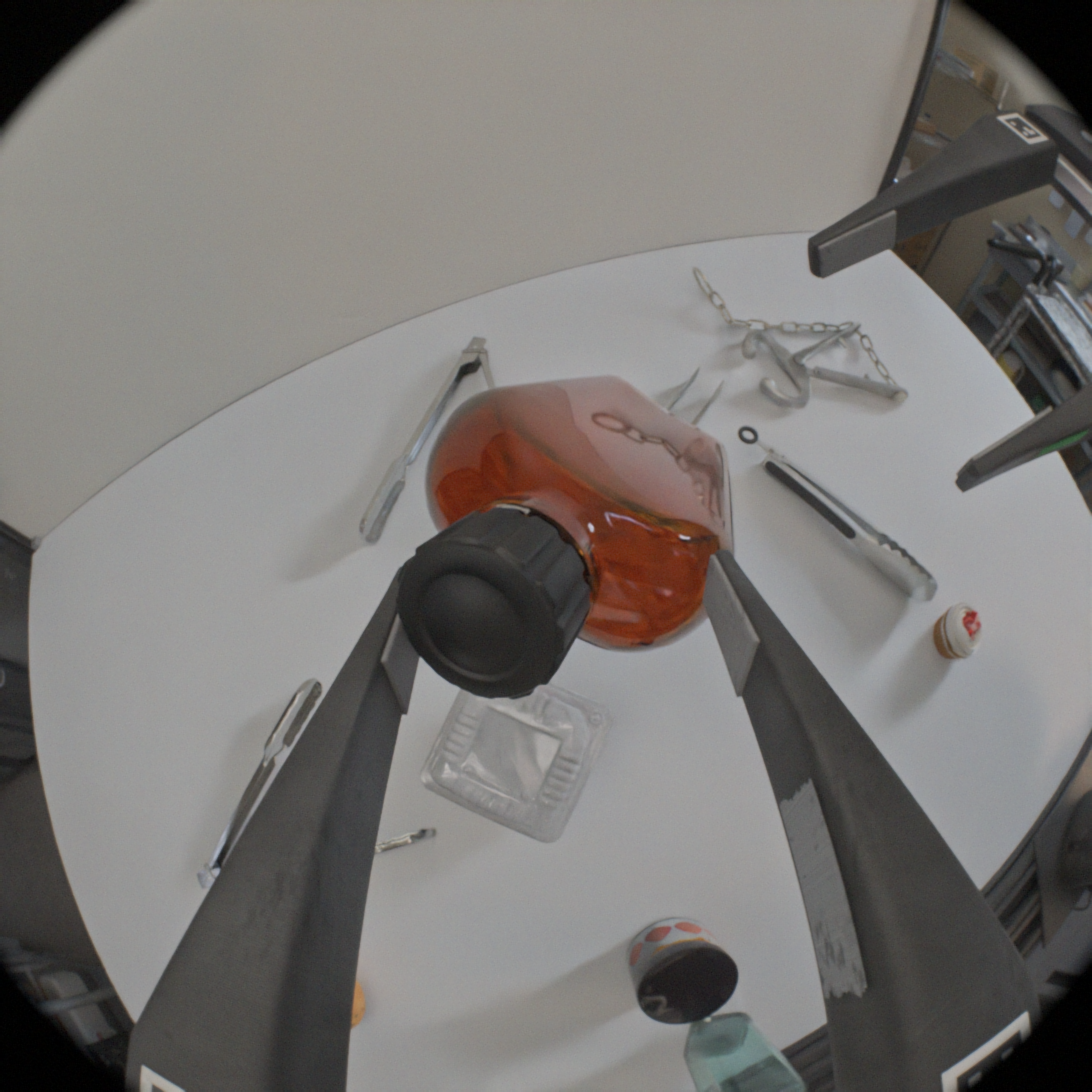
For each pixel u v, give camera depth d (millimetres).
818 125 501
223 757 423
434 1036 302
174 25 126
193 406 574
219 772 416
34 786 1092
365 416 582
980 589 460
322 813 53
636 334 619
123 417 505
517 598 75
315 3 191
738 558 492
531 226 586
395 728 83
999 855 319
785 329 626
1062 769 341
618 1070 278
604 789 412
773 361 599
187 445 589
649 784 411
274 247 444
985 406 578
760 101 452
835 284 680
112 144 202
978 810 352
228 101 250
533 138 455
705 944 284
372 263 537
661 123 475
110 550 528
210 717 440
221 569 509
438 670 87
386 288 583
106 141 193
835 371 565
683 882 371
